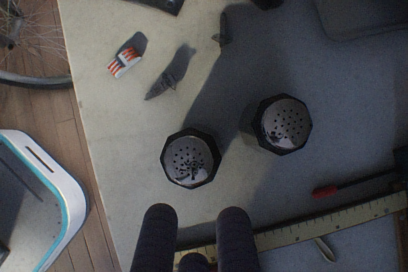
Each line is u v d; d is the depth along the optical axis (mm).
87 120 401
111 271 1240
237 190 378
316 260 364
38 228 1002
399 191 340
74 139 1260
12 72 1298
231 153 379
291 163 370
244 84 377
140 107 392
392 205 339
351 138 360
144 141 392
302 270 367
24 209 1009
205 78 383
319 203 365
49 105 1274
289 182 370
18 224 1012
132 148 393
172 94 388
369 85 357
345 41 361
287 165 370
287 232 355
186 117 385
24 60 1291
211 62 382
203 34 383
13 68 1298
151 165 390
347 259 359
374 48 356
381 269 353
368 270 355
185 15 386
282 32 371
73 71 404
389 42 354
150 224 141
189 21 385
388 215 353
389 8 349
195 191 384
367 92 358
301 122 246
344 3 357
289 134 247
